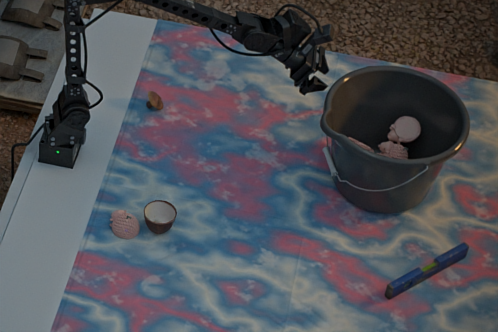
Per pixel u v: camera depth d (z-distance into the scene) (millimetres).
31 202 3474
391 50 5120
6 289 3281
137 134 3659
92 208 3472
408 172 3349
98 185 3527
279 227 3464
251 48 3396
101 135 3650
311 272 3370
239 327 3243
